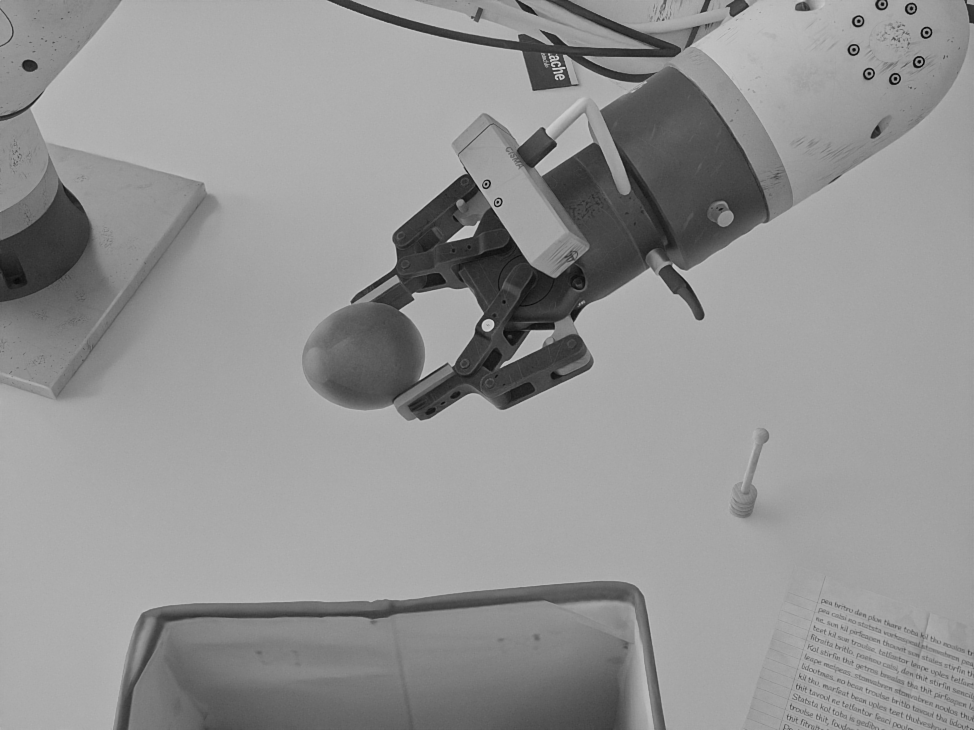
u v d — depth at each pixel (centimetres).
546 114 128.6
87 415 105.7
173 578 95.4
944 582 93.0
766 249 115.4
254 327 111.4
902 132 63.5
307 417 104.8
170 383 107.6
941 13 59.7
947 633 90.4
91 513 99.4
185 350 109.9
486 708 72.8
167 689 66.5
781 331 109.1
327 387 62.2
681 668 89.4
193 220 120.4
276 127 128.8
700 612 92.1
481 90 131.5
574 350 62.0
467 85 132.1
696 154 60.6
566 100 130.0
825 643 90.2
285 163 125.2
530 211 58.3
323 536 97.4
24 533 98.4
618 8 72.4
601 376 106.5
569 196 62.6
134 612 93.7
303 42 137.8
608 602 62.9
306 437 103.5
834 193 119.8
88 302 111.6
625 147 61.2
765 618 91.6
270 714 72.5
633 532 96.7
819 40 60.0
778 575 93.9
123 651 91.7
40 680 90.4
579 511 98.0
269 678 68.1
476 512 98.3
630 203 62.0
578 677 70.4
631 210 62.1
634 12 72.3
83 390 107.5
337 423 104.3
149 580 95.4
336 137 127.4
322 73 134.2
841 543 95.4
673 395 105.0
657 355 107.8
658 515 97.6
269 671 67.7
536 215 58.1
